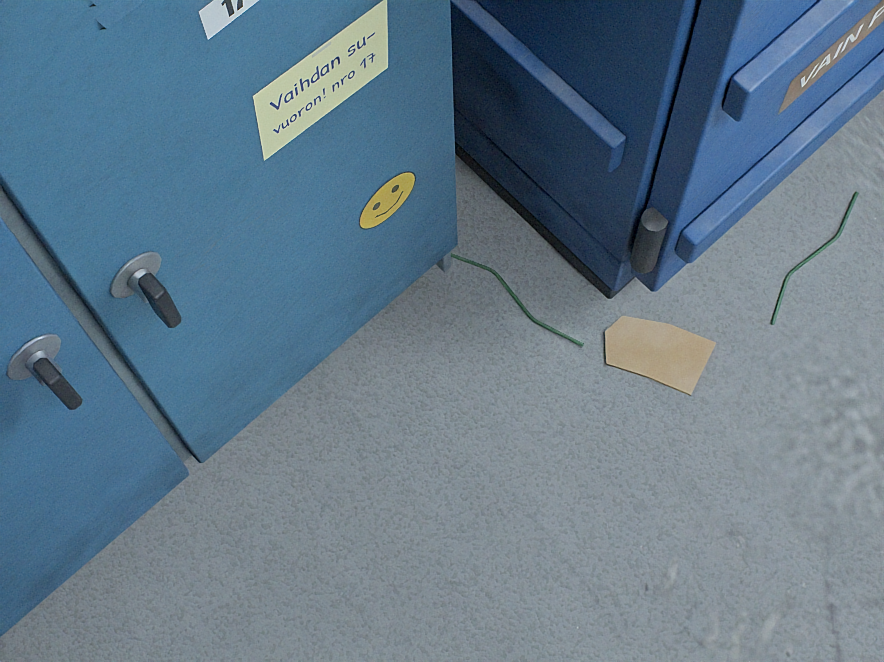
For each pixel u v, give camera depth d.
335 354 1.529
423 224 1.348
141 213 0.946
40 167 0.824
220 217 1.033
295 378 1.401
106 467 1.219
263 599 1.437
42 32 0.737
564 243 1.530
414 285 1.556
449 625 1.424
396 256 1.358
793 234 1.568
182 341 1.143
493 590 1.435
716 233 1.346
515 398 1.507
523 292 1.550
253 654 1.417
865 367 1.512
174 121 0.893
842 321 1.531
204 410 1.287
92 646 1.424
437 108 1.174
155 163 0.913
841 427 1.489
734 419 1.494
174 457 1.318
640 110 1.171
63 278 0.972
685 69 1.087
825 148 1.605
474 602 1.431
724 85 1.074
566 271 1.558
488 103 1.424
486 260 1.564
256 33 0.887
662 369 1.511
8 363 0.963
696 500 1.464
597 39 1.144
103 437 1.168
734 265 1.556
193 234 1.022
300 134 1.030
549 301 1.546
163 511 1.471
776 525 1.453
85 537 1.302
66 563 1.316
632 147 1.231
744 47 1.039
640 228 1.314
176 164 0.933
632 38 1.097
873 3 1.130
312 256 1.209
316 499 1.472
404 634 1.421
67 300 0.998
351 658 1.414
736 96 1.076
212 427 1.333
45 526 1.216
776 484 1.468
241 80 0.915
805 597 1.427
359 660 1.413
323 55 0.968
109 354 1.107
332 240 1.216
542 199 1.490
